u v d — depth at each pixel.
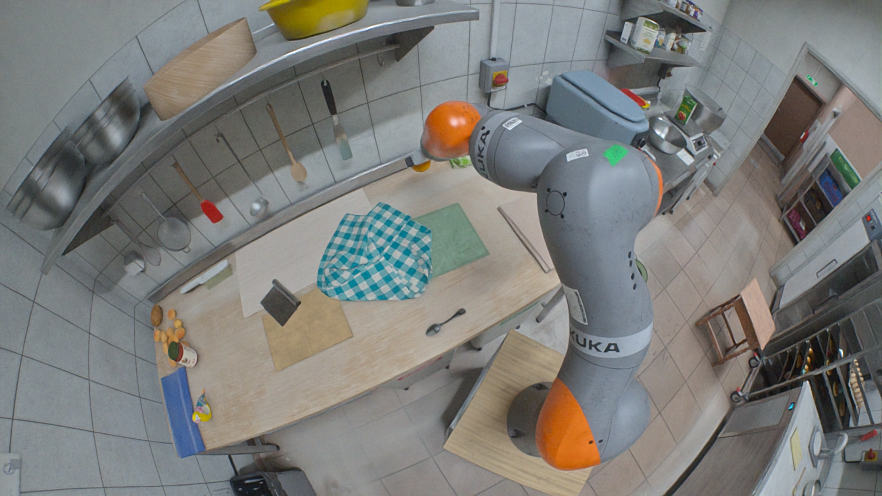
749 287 1.211
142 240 0.670
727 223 2.174
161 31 0.283
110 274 0.604
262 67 0.385
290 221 1.078
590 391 0.366
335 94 0.805
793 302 1.183
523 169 0.429
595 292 0.320
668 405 1.400
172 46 0.344
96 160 0.250
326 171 1.033
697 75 1.763
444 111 0.546
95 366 0.396
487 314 0.895
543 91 1.241
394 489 1.242
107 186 0.280
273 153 0.840
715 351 1.541
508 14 0.815
